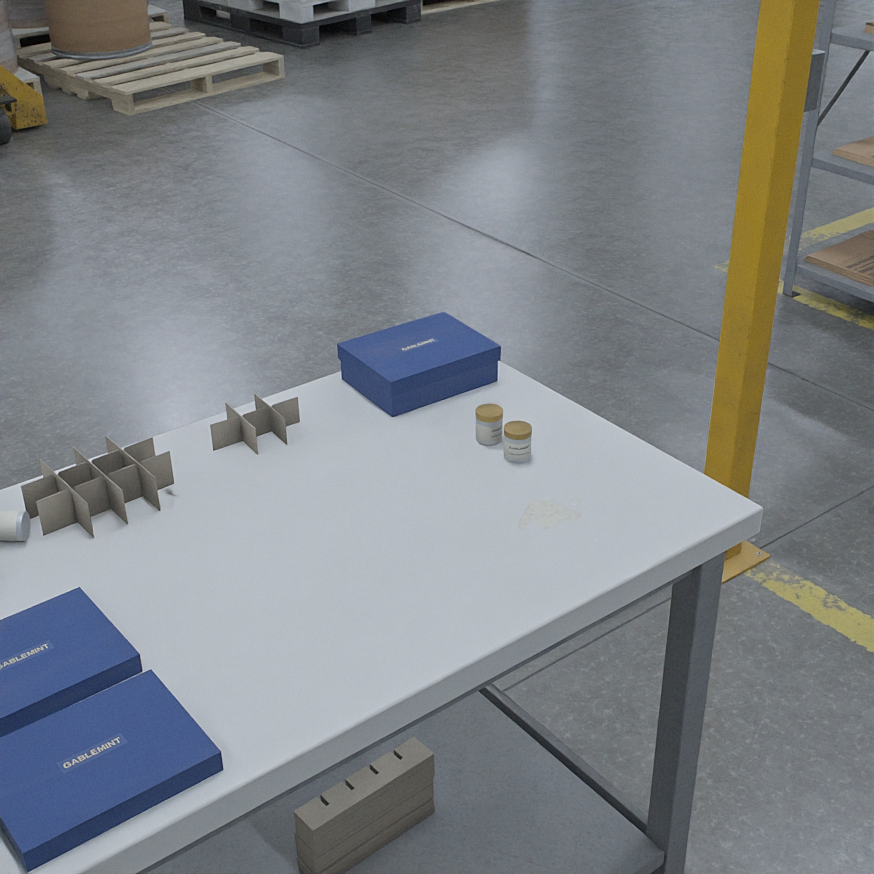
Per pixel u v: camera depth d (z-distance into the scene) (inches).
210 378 152.41
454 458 71.57
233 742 52.26
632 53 288.20
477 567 62.56
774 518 125.16
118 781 49.09
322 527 65.75
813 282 175.17
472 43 298.44
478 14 325.48
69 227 196.75
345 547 64.17
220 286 176.36
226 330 164.00
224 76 274.71
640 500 67.62
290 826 81.59
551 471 70.25
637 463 70.88
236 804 50.51
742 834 90.59
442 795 83.72
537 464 70.91
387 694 54.66
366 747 57.08
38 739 51.13
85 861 47.03
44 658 55.44
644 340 160.07
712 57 284.02
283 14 296.00
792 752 97.53
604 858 79.07
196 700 54.48
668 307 168.62
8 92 234.96
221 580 61.88
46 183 214.80
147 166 222.18
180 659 56.82
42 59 270.45
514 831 81.01
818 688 103.75
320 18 296.25
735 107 249.61
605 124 240.93
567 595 60.53
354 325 164.90
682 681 72.45
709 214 198.58
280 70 271.79
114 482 66.94
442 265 182.04
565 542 64.33
